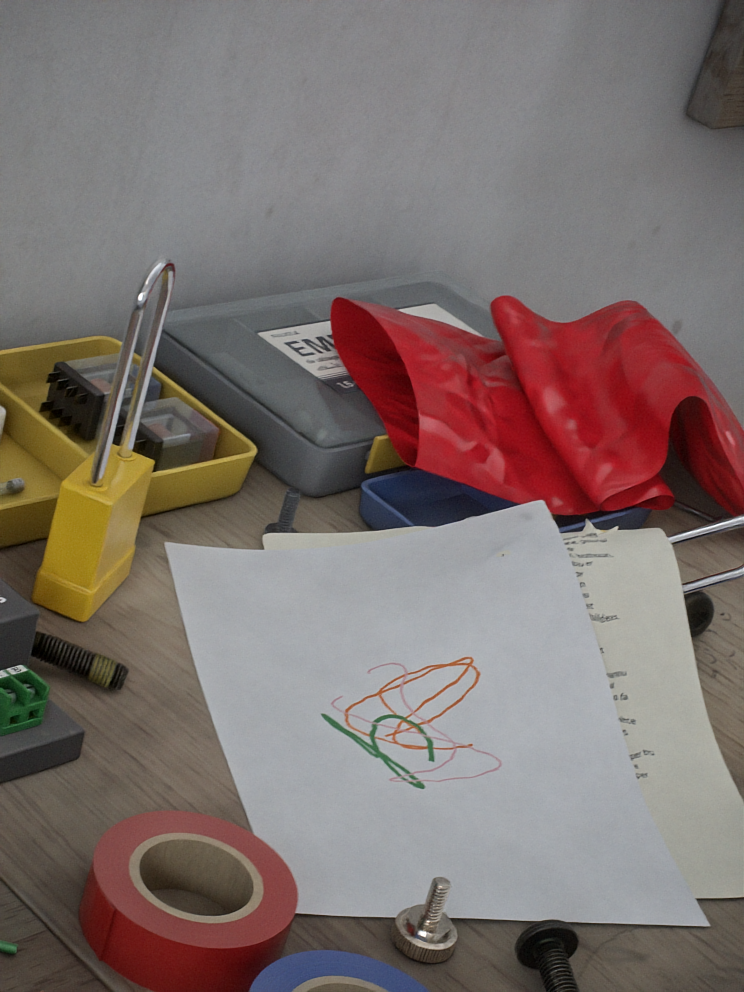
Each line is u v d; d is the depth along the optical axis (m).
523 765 0.853
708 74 1.239
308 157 1.070
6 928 0.715
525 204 1.200
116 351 1.015
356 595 0.911
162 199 1.019
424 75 1.096
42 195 0.971
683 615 0.902
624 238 1.277
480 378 1.043
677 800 0.863
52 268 0.995
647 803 0.857
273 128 1.044
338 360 1.036
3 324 0.992
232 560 0.928
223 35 0.995
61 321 1.015
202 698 0.843
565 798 0.845
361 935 0.754
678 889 0.817
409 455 0.984
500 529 0.924
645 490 1.019
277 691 0.858
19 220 0.969
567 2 1.141
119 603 0.882
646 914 0.801
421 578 0.908
